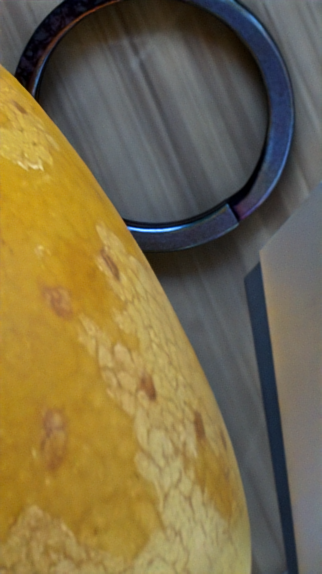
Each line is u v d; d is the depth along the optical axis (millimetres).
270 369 61
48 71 150
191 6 145
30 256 107
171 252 151
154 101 148
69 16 145
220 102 146
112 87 149
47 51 146
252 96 146
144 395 109
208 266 150
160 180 149
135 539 105
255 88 145
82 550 103
